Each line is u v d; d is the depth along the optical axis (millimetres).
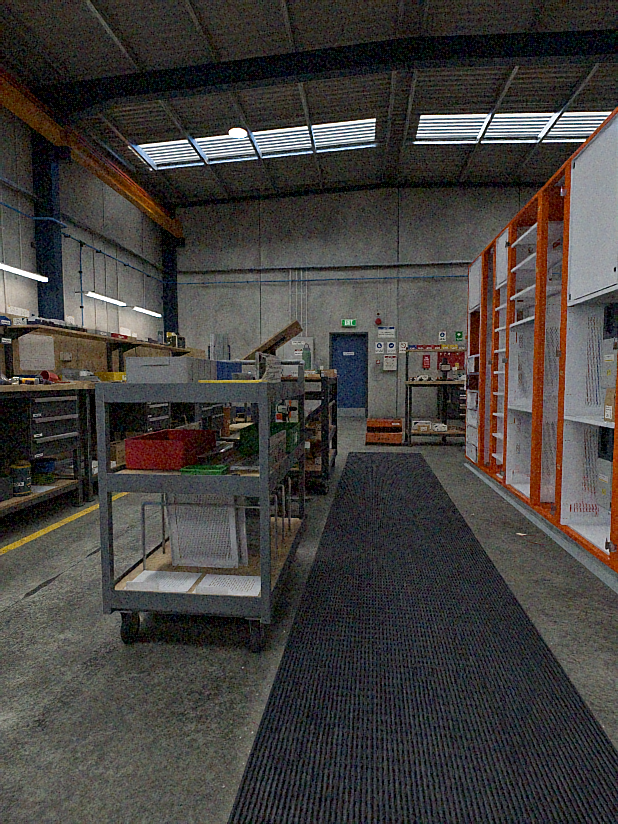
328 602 1891
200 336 11409
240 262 11178
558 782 1044
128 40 6129
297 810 978
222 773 1083
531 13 5846
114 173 8116
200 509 1750
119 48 6062
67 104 6702
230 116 7970
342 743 1161
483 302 4282
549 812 971
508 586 2031
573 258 2467
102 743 1174
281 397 1698
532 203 3070
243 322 11266
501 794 1014
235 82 6403
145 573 1721
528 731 1197
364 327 10950
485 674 1427
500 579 2102
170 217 11208
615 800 1010
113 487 1530
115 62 6526
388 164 10095
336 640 1627
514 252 3471
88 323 8219
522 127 8448
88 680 1420
